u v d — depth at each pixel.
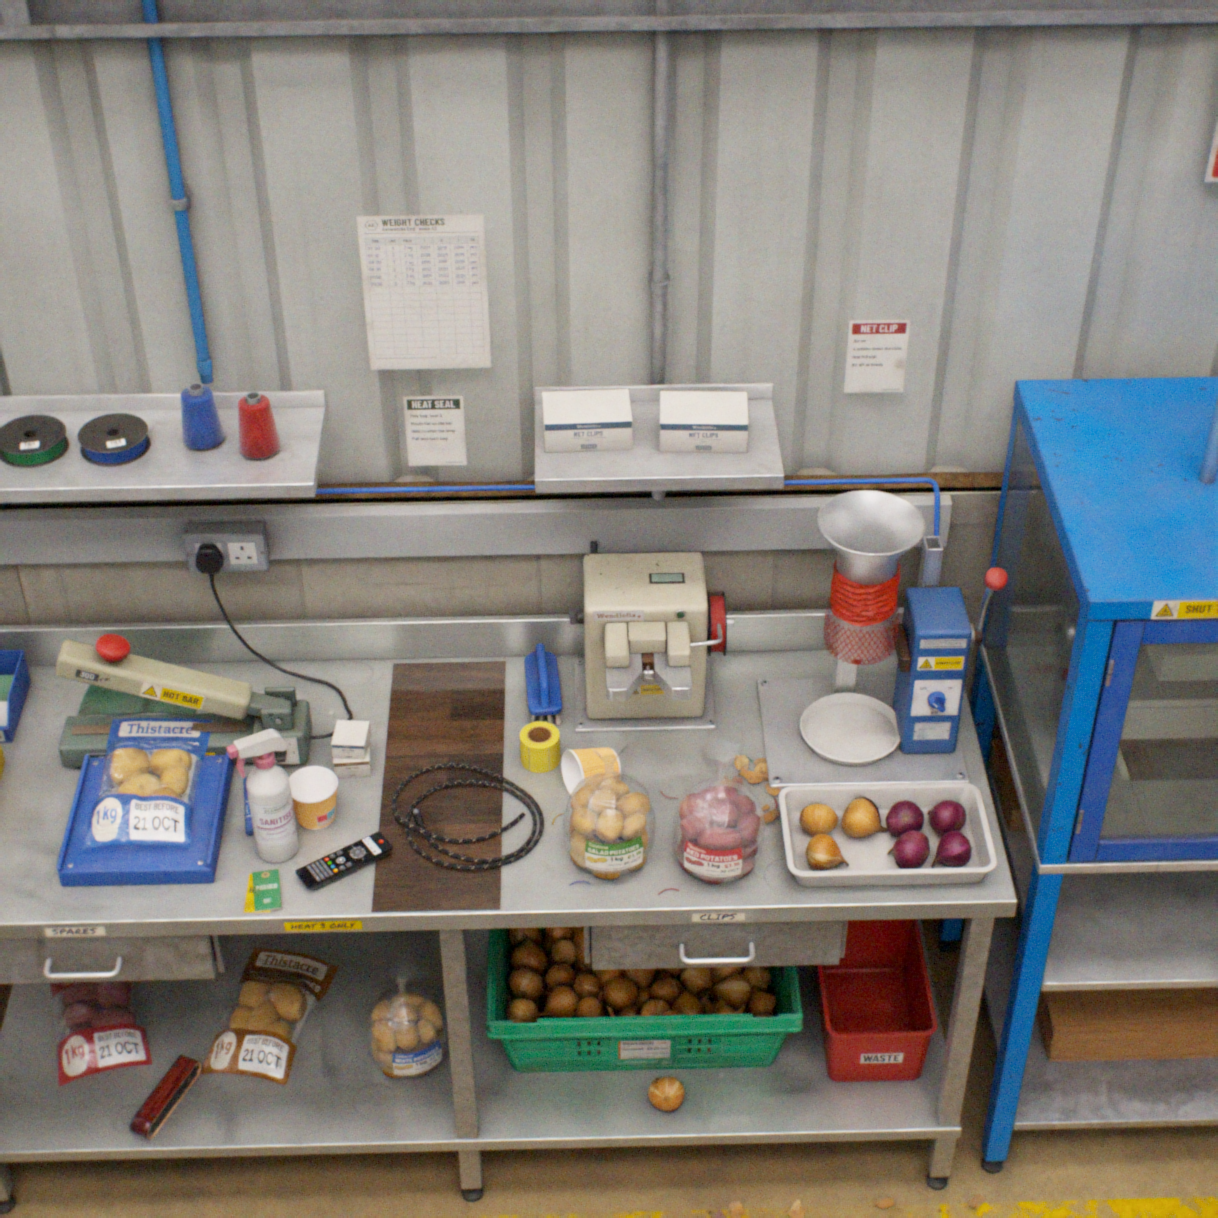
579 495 3.714
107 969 3.451
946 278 3.499
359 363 3.575
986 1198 3.941
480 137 3.307
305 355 3.561
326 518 3.674
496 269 3.463
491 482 3.743
